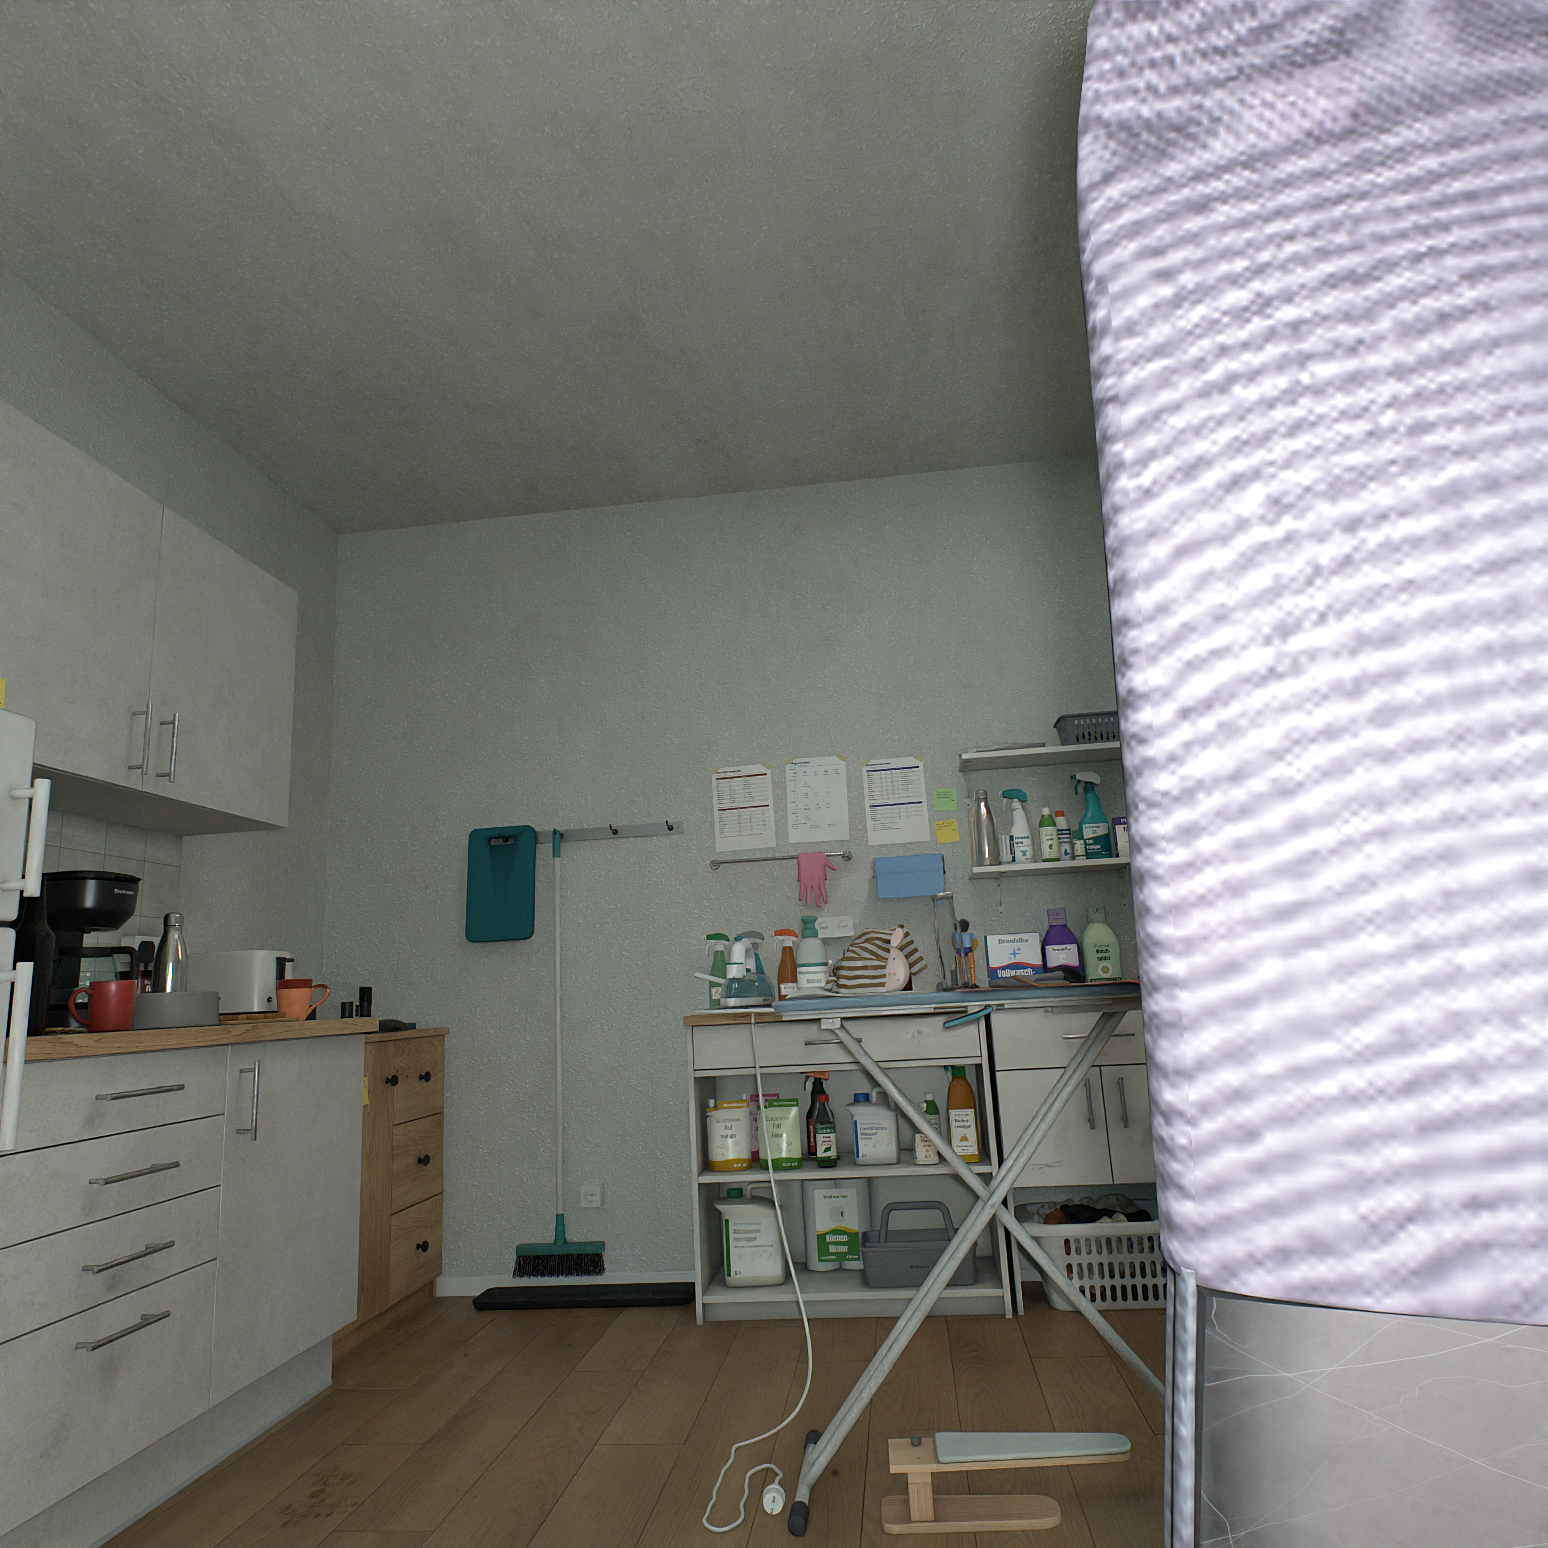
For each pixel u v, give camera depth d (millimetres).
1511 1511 252
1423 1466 258
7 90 2103
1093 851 3416
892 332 3040
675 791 3745
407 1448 2276
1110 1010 2045
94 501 2368
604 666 3875
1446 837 263
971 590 3769
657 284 2781
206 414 3260
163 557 2585
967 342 3107
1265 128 310
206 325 2844
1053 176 2482
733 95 2209
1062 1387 2414
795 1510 1842
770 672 3795
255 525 3565
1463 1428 256
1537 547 266
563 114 2233
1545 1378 252
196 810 2705
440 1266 3465
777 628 3826
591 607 3930
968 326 3032
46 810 1717
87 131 2210
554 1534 1871
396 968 3731
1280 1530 268
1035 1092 3050
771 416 3448
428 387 3183
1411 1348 260
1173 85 323
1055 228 2654
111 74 2081
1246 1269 275
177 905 3018
